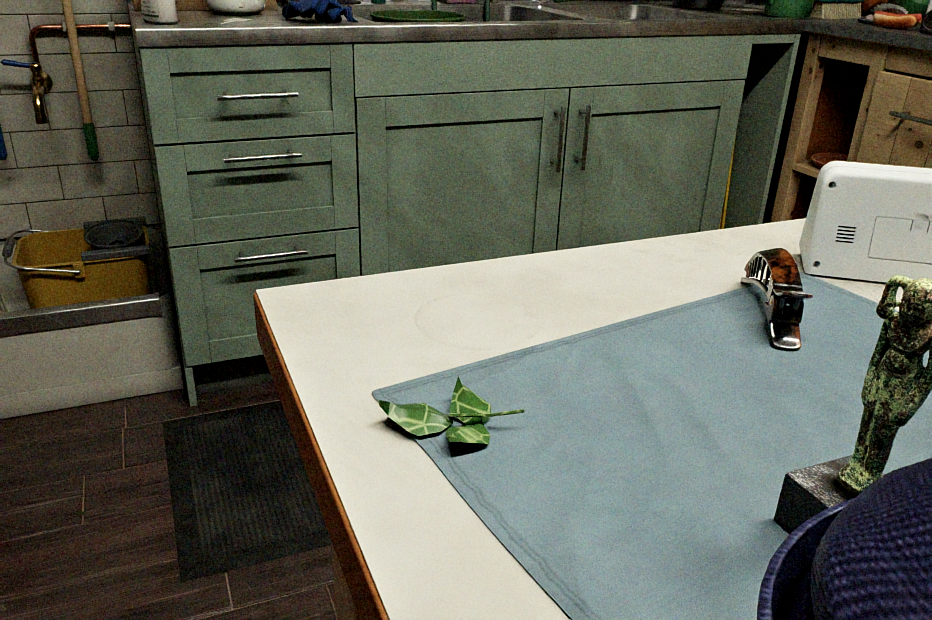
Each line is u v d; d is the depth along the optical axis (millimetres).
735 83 2201
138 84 2203
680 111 2179
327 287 527
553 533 316
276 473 1740
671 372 436
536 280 548
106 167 2261
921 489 189
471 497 335
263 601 1419
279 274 1928
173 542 1544
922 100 1909
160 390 2029
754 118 2405
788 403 410
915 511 182
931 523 176
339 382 418
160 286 2453
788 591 202
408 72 1833
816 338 478
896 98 1973
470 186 2028
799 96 2284
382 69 1807
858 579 172
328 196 1893
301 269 1945
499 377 426
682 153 2242
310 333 467
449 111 1912
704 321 495
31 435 1849
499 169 2039
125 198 2316
